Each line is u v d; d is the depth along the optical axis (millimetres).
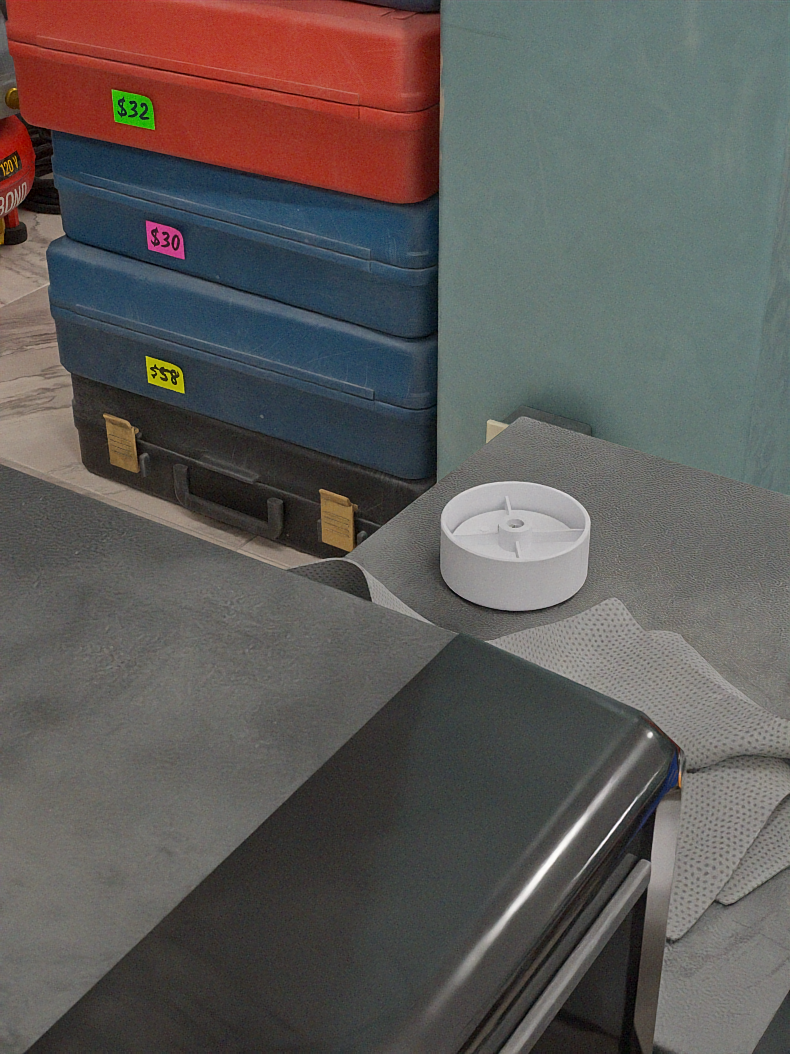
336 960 269
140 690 333
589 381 1170
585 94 1067
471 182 1150
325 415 1428
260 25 1263
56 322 1570
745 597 621
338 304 1368
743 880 489
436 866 288
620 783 309
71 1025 258
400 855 290
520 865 289
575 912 290
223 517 1552
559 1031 316
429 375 1360
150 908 281
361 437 1417
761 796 497
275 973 267
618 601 577
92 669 340
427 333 1345
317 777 308
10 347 1926
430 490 691
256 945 272
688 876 486
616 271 1115
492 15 1080
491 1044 284
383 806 301
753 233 1043
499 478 699
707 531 661
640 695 544
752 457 1144
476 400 1239
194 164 1393
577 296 1143
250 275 1413
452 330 1221
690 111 1030
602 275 1123
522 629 604
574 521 637
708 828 496
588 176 1094
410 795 304
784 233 1059
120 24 1337
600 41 1043
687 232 1070
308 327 1392
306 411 1439
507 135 1116
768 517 670
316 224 1342
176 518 1595
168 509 1610
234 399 1482
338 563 557
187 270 1458
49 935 276
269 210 1366
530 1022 293
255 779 310
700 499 683
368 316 1354
